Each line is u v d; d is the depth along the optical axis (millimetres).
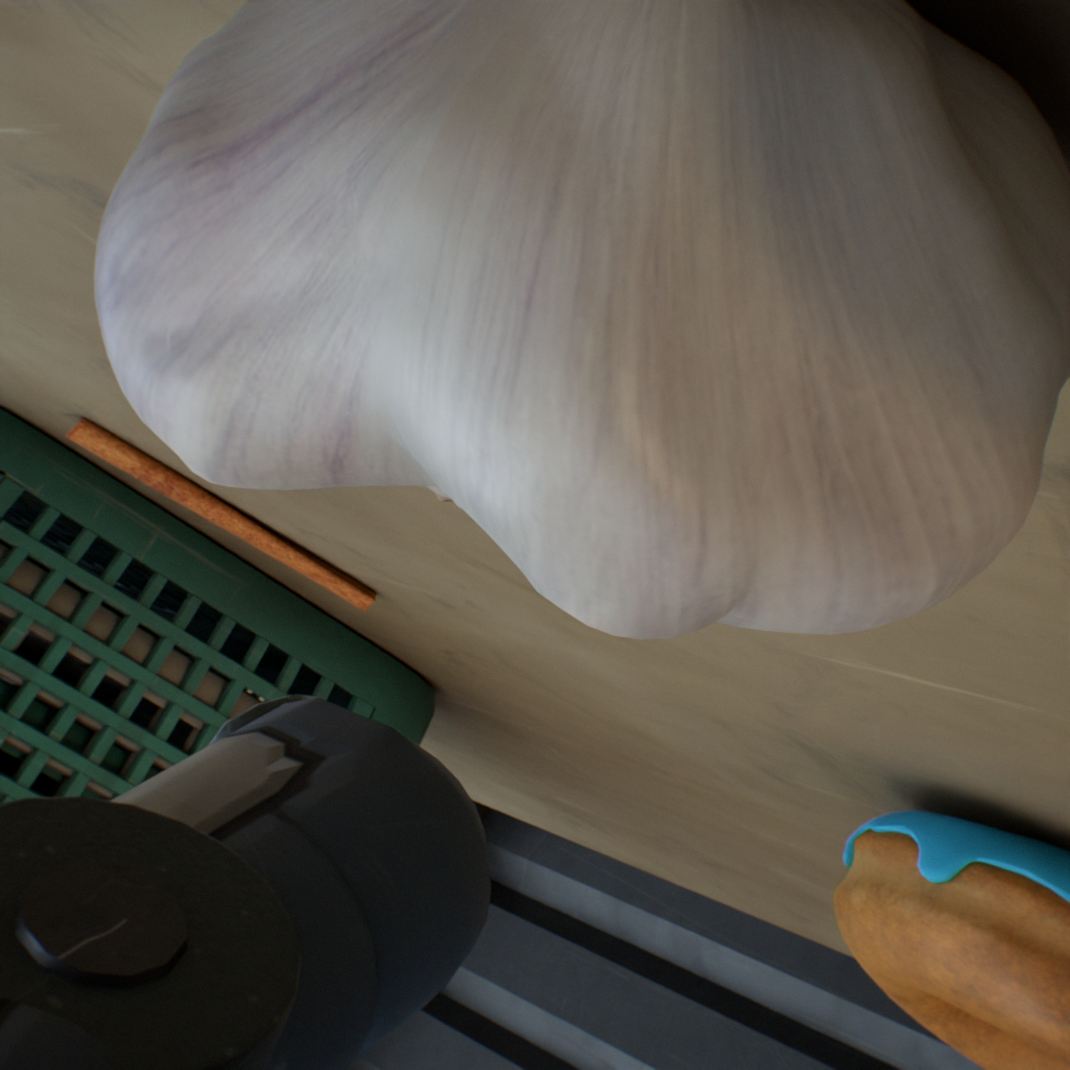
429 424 143
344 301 143
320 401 149
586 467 138
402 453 154
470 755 758
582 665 488
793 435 141
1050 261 151
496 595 465
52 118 309
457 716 680
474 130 136
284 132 147
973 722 354
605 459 137
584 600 146
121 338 159
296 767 100
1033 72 165
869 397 143
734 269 137
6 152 339
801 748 446
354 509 458
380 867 97
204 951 88
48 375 499
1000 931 384
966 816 424
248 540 534
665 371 136
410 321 140
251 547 580
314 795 98
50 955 84
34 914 86
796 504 142
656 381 136
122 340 159
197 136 152
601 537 141
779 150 137
